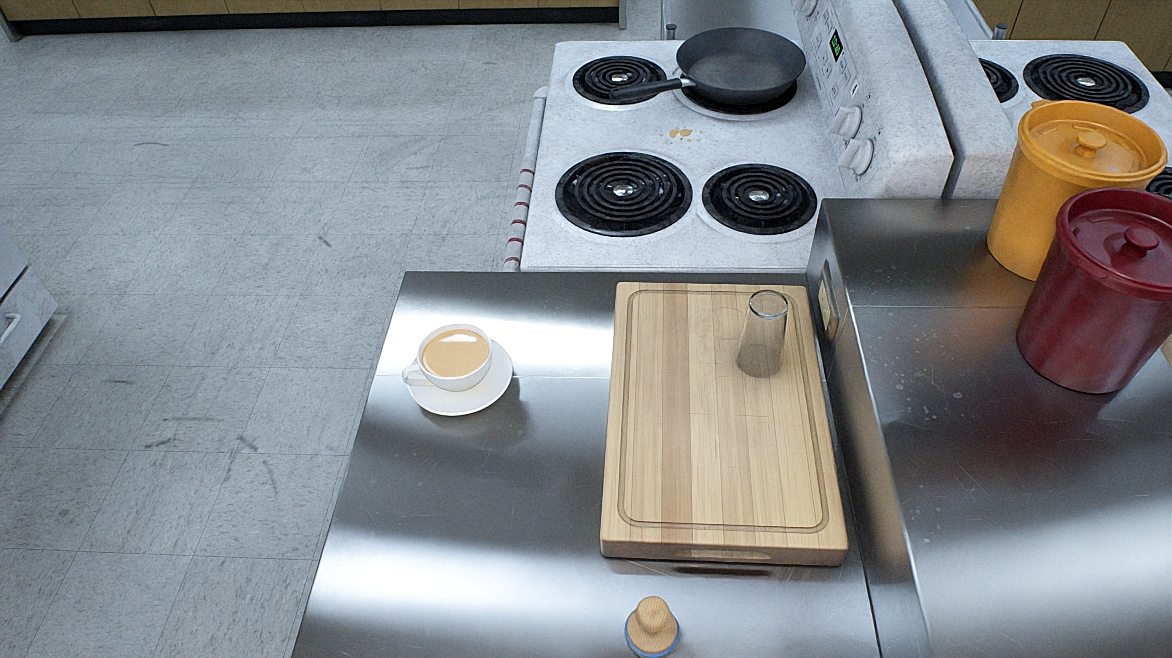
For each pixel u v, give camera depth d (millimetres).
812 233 1316
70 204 2964
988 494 806
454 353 1085
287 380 2332
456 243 2730
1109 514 785
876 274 1033
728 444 984
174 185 3022
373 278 2623
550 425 1065
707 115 1569
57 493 2085
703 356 1083
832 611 878
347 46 3739
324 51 3714
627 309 1151
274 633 1810
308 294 2581
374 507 987
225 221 2858
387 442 1054
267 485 2085
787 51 1648
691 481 949
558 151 1500
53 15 3829
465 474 1016
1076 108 978
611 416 1019
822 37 1453
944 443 850
